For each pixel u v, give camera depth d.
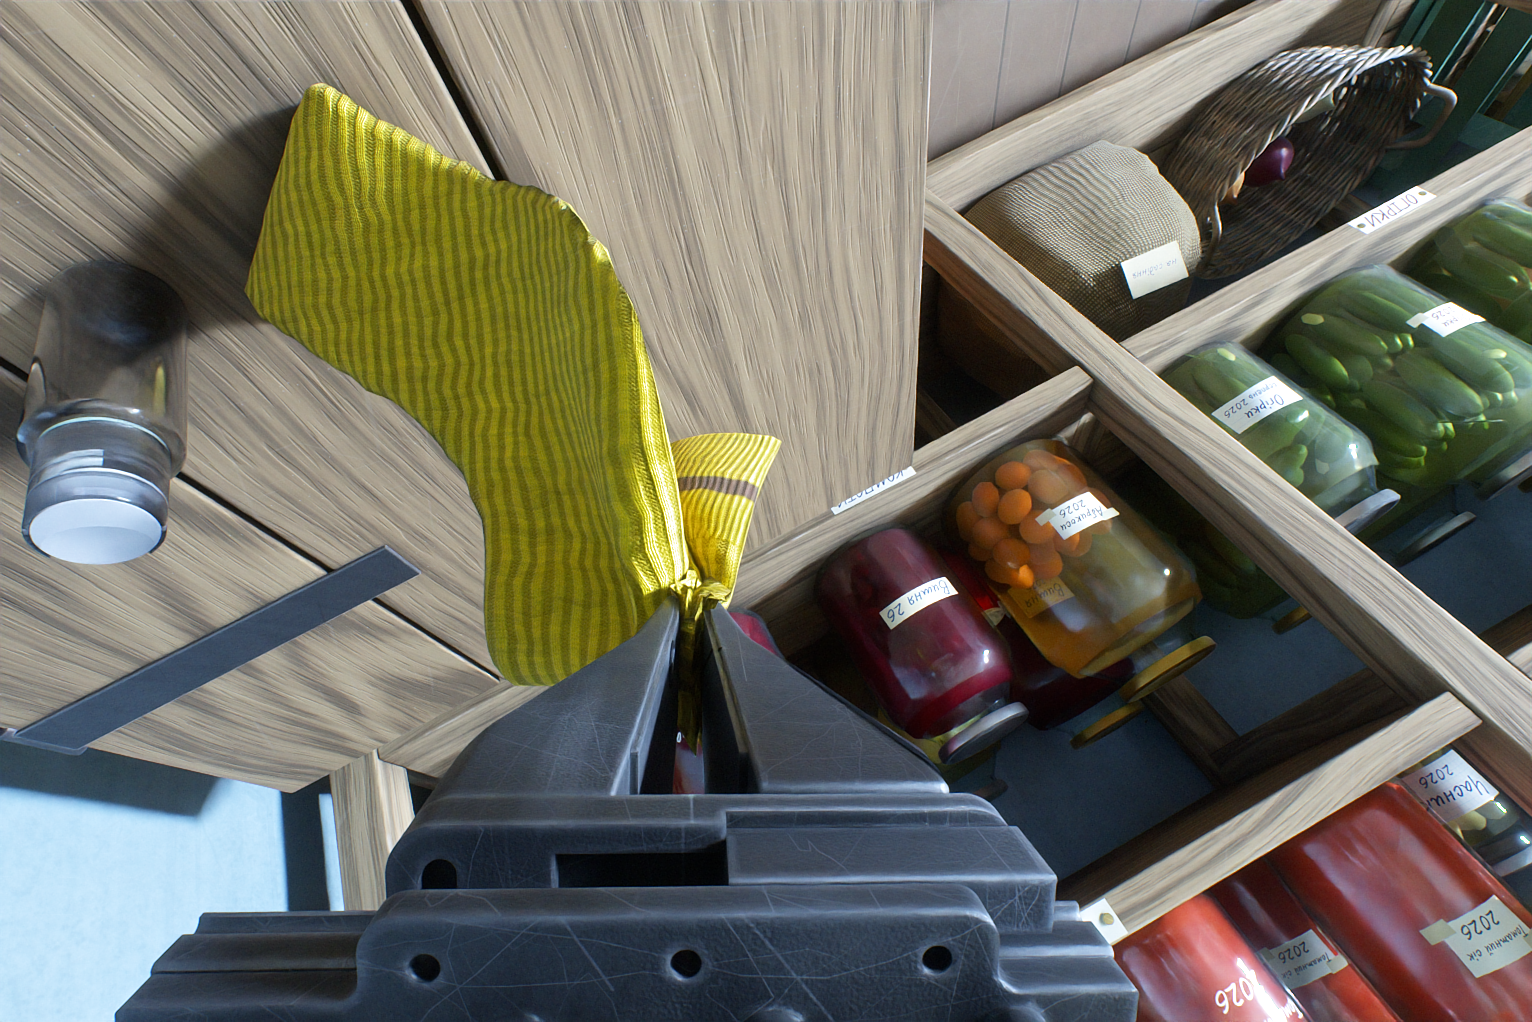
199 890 0.494
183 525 0.293
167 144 0.198
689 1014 0.054
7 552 0.268
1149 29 1.000
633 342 0.146
